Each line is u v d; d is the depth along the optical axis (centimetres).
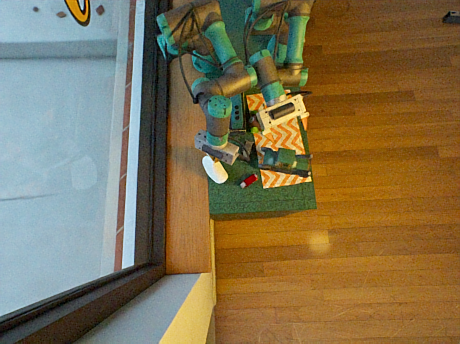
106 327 39.2
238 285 134.6
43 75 168.7
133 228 89.1
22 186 149.5
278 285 134.4
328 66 168.5
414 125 157.0
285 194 89.0
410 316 130.2
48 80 167.7
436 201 144.9
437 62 168.1
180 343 45.6
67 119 160.4
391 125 157.2
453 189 146.5
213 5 62.5
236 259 138.0
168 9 109.8
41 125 159.5
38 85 166.8
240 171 91.3
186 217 87.3
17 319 30.7
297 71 73.1
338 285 134.1
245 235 141.2
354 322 129.6
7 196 148.1
